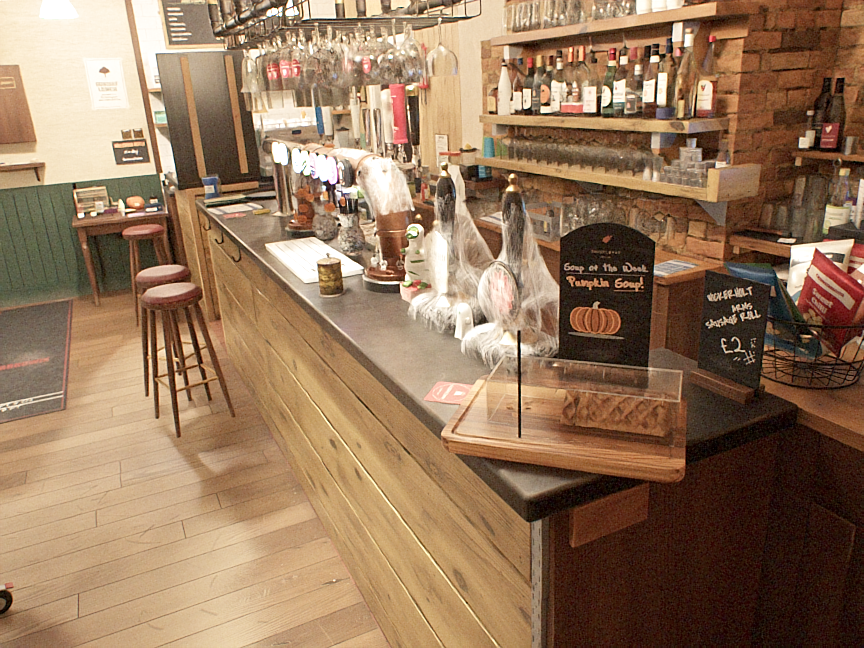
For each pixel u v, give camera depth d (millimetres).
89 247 6199
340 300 2071
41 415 3954
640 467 1069
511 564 1267
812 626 1392
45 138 5892
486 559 1355
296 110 6754
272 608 2377
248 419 3763
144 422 3797
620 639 1270
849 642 1320
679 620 1337
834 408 1284
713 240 2960
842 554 1297
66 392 4239
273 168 3447
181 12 6071
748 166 2626
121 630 2317
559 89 3400
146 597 2464
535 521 1126
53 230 6116
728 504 1300
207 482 3173
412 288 1994
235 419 3771
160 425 3751
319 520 2847
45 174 5967
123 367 4594
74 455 3484
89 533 2848
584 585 1180
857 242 2409
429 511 1603
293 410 2892
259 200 4073
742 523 1339
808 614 1396
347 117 6998
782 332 1350
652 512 1206
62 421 3864
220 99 4965
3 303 6098
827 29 2820
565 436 1167
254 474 3218
